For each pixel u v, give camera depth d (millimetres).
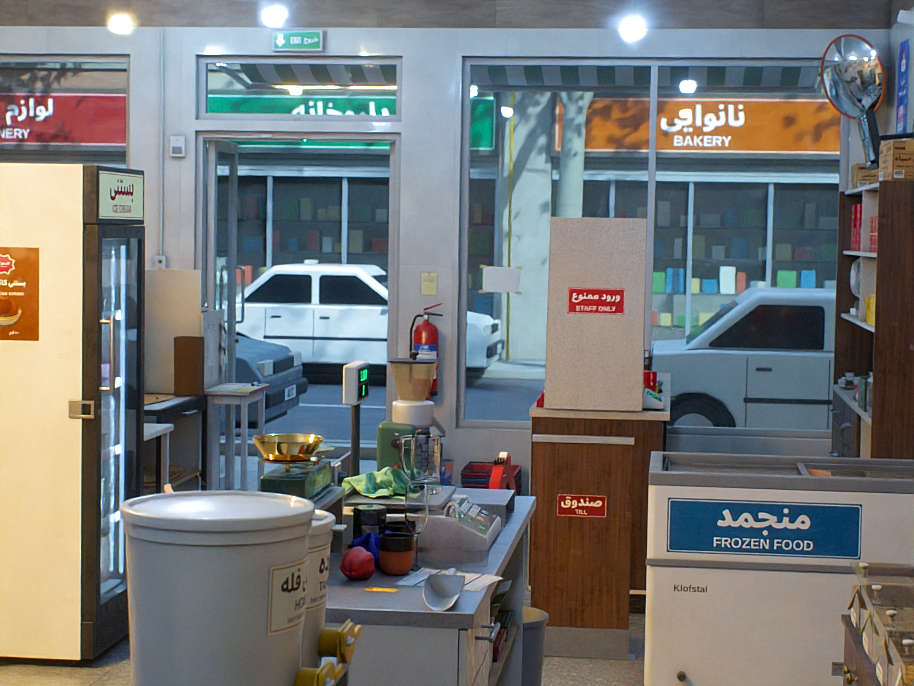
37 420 6975
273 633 2594
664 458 7139
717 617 6554
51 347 6951
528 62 10622
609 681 6959
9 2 10914
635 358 8166
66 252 6921
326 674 2641
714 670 6567
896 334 8135
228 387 9504
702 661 6570
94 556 6980
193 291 9321
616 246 8235
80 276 6920
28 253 6940
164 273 9334
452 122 10628
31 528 7004
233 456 11604
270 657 2596
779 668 6537
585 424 8191
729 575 6539
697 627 6565
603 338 8194
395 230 10748
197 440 9365
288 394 15305
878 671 4720
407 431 5607
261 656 2585
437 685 3997
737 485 6517
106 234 7002
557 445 7312
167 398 9005
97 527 6981
